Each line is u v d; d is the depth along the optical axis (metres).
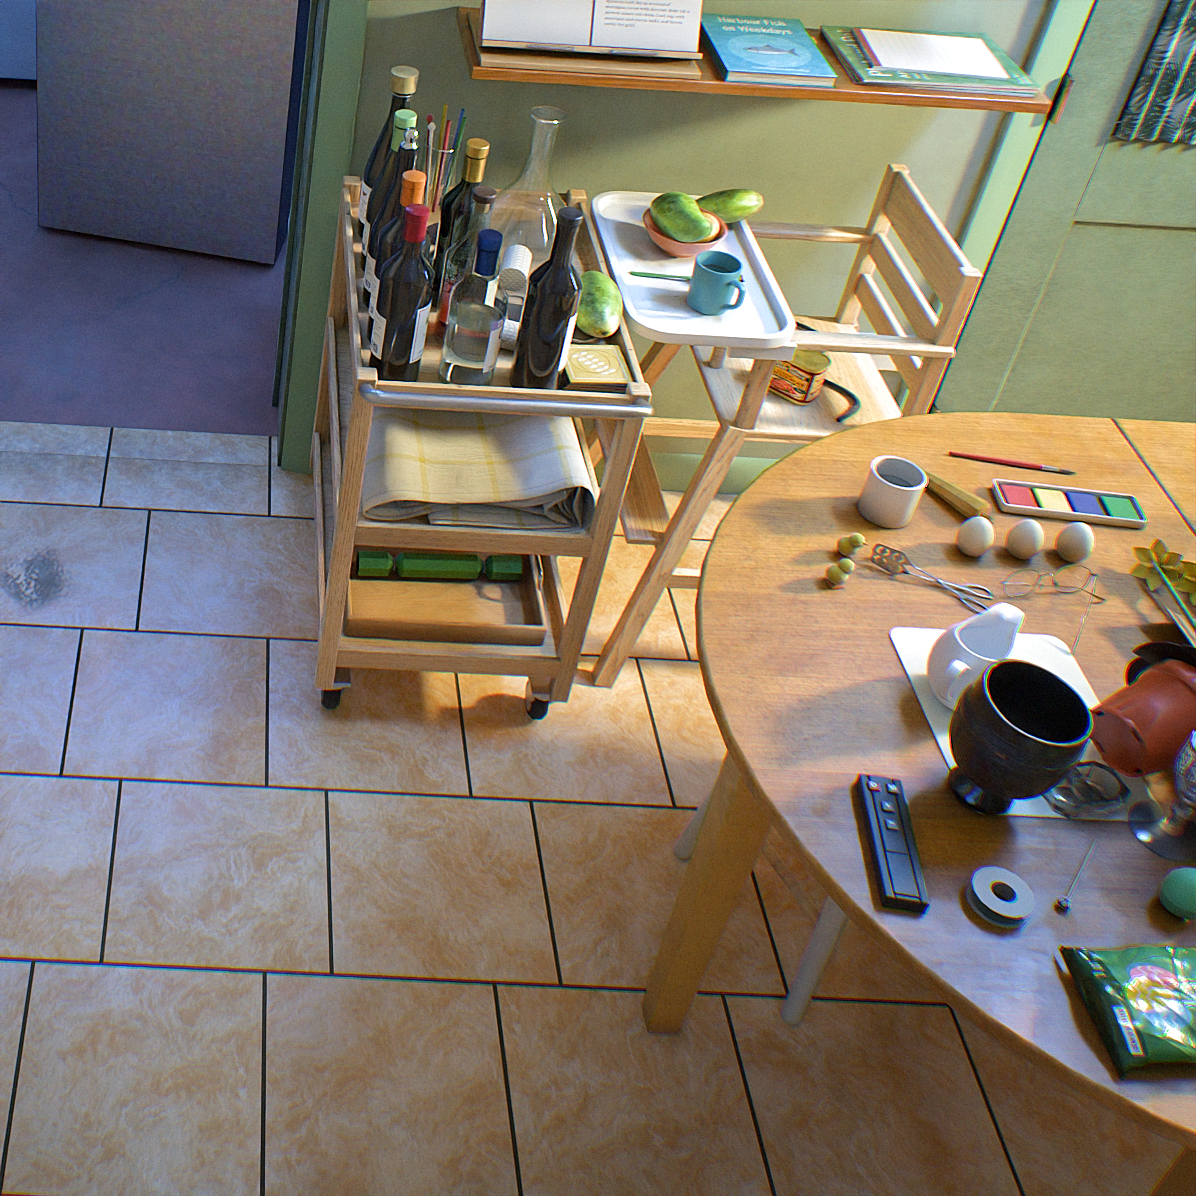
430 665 2.563
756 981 2.298
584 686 2.765
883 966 2.332
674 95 2.726
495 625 2.593
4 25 4.487
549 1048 2.190
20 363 3.472
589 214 2.867
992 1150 2.106
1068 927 1.585
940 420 2.304
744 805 1.913
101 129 3.734
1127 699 1.710
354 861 2.430
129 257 3.870
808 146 2.779
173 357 3.526
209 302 3.723
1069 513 2.120
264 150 3.670
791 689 1.836
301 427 3.144
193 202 3.792
